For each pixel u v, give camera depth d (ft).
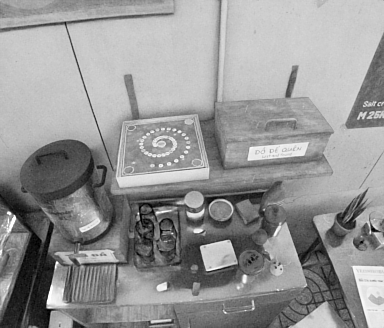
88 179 2.525
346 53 2.465
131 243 3.538
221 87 2.623
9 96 2.500
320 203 4.481
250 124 2.267
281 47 2.395
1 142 2.916
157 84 2.595
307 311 5.103
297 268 3.200
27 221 3.880
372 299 3.014
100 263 3.295
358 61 2.535
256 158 2.351
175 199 3.836
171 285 3.126
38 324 4.482
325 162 2.448
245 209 3.748
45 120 2.765
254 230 3.617
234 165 2.391
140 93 2.651
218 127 2.486
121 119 2.864
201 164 2.312
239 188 3.942
